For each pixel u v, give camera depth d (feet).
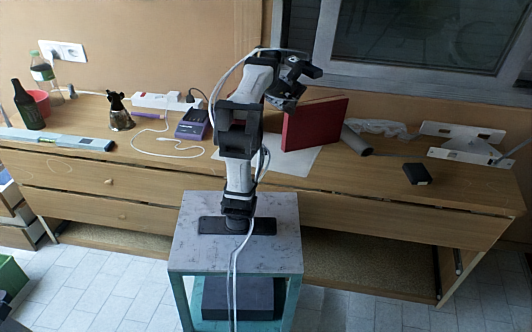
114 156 4.443
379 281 5.813
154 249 6.170
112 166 4.591
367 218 4.430
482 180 4.244
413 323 5.469
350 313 5.563
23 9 4.948
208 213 4.012
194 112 4.868
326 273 5.900
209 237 3.771
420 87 4.714
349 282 5.788
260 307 4.518
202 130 4.650
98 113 5.092
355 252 6.215
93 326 5.330
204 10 4.527
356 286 5.725
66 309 5.512
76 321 5.379
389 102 4.950
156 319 5.427
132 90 5.565
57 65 5.488
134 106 5.244
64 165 4.743
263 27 4.545
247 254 3.627
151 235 6.385
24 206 5.861
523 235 6.226
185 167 4.358
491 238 4.293
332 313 5.556
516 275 6.122
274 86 3.679
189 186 4.598
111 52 5.171
